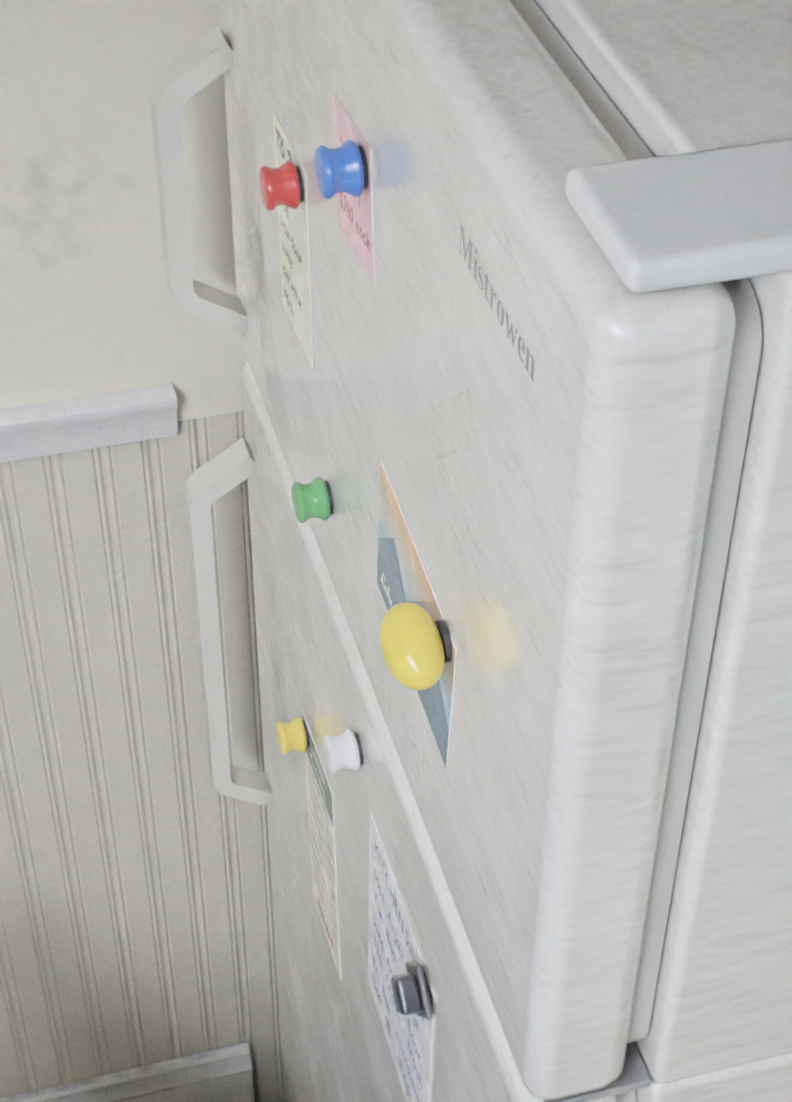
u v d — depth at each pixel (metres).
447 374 0.845
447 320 0.828
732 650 0.759
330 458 1.159
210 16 1.348
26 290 1.453
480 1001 1.019
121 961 2.018
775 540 0.721
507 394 0.757
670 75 0.756
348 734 1.230
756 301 0.668
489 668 0.864
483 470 0.813
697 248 0.631
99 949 1.995
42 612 1.669
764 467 0.696
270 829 1.802
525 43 0.786
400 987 1.130
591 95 0.777
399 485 0.981
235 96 1.265
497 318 0.752
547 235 0.681
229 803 1.900
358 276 0.989
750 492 0.709
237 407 1.581
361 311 0.997
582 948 0.864
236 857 1.958
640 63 0.764
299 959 1.759
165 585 1.688
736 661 0.762
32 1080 2.113
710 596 0.749
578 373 0.665
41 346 1.490
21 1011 2.028
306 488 1.173
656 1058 0.953
